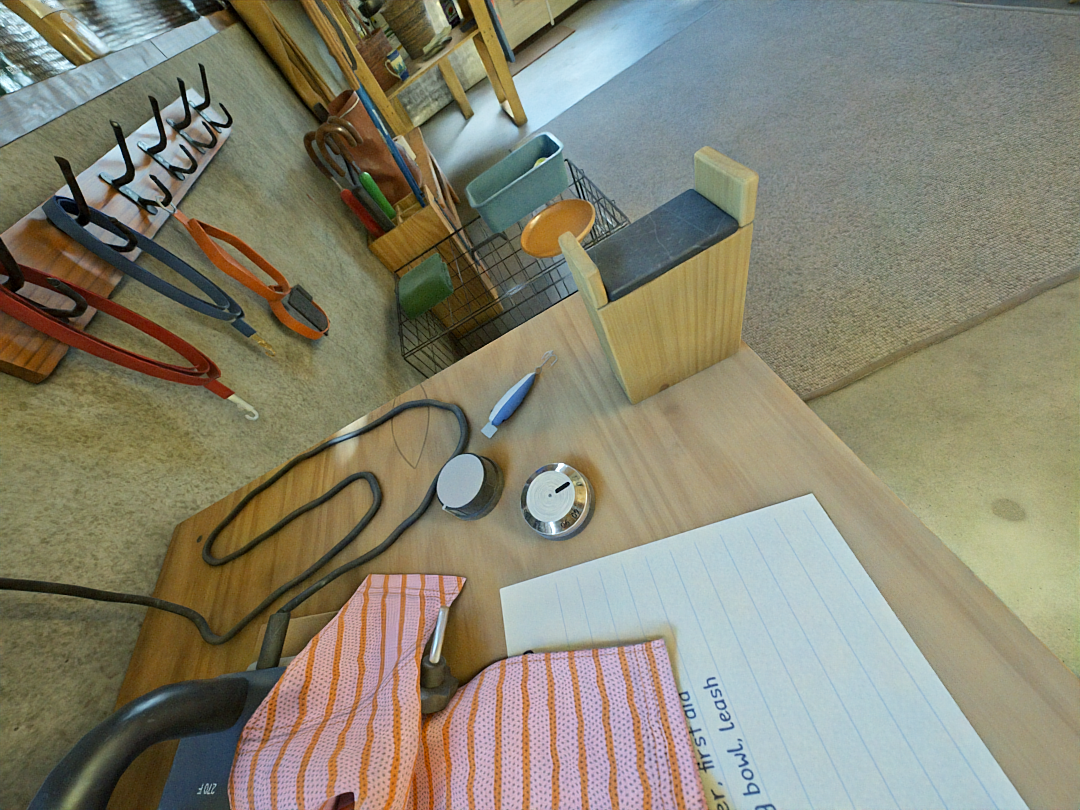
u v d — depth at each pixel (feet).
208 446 1.629
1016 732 0.419
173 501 1.412
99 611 1.110
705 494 0.671
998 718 0.428
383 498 0.997
